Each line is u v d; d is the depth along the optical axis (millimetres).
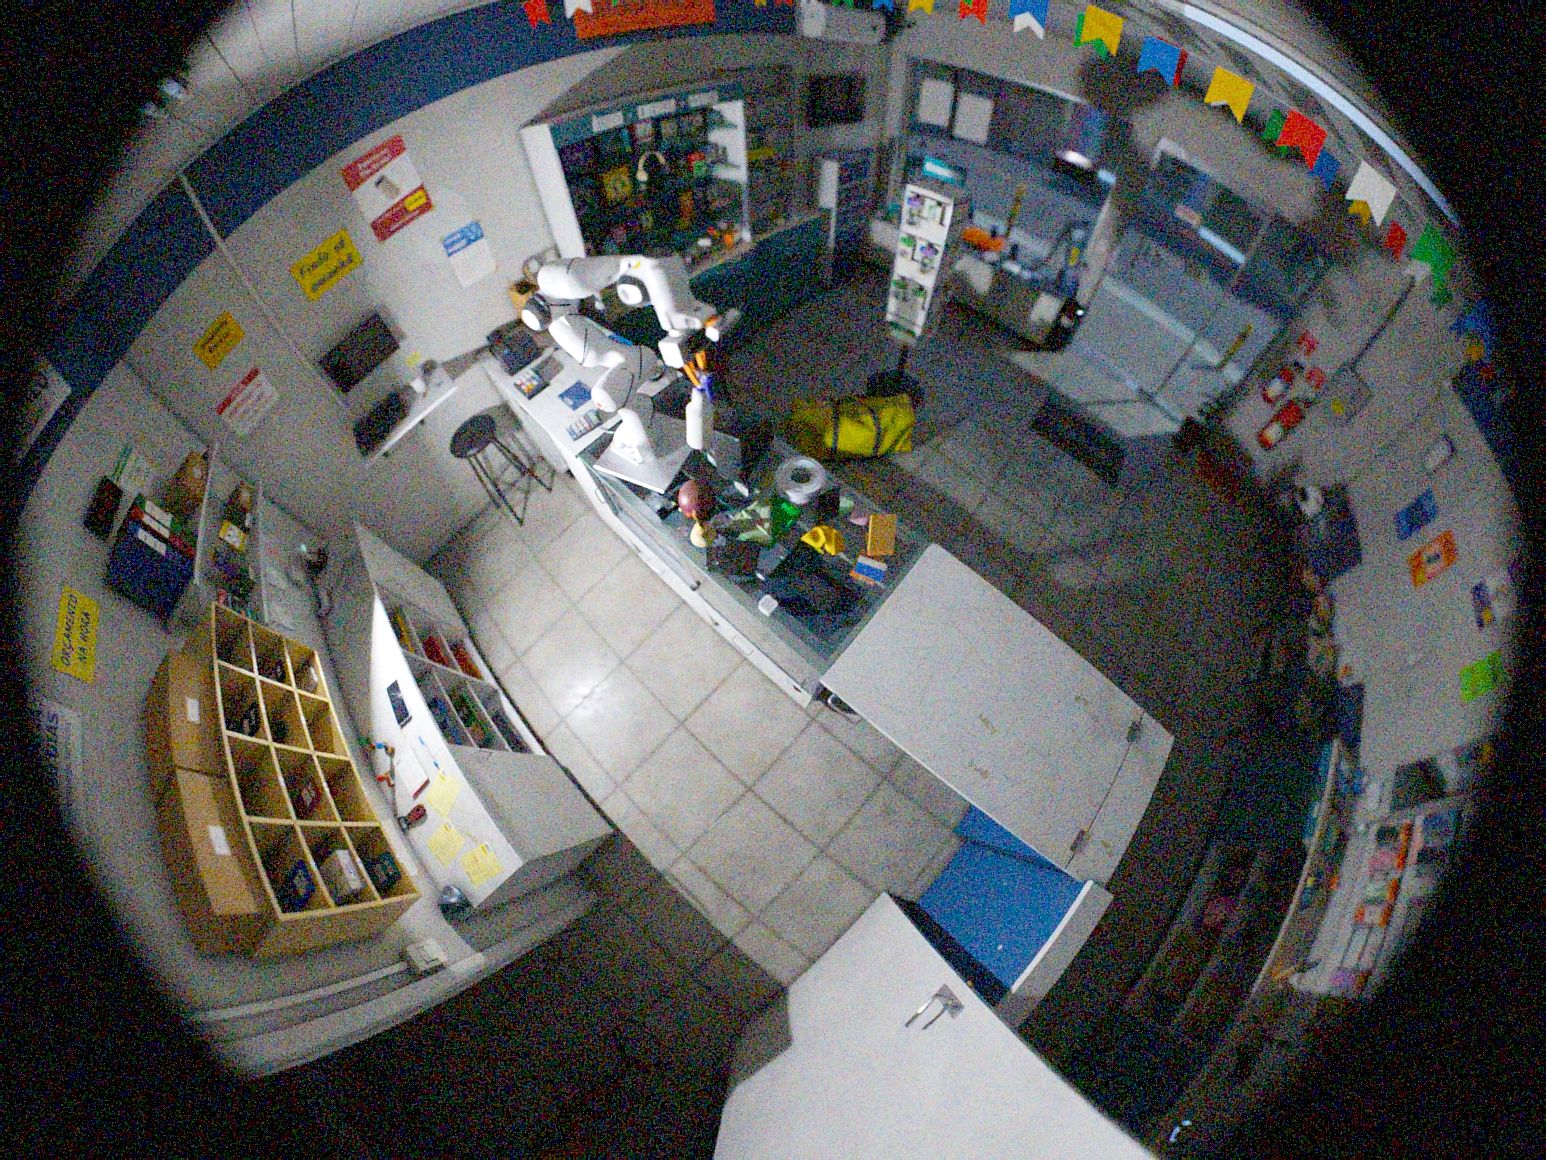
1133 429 2848
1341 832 571
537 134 1240
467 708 1623
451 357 1839
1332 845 565
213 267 561
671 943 1453
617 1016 1229
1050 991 1162
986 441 2755
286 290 922
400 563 1817
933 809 1734
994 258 3008
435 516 2315
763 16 1464
